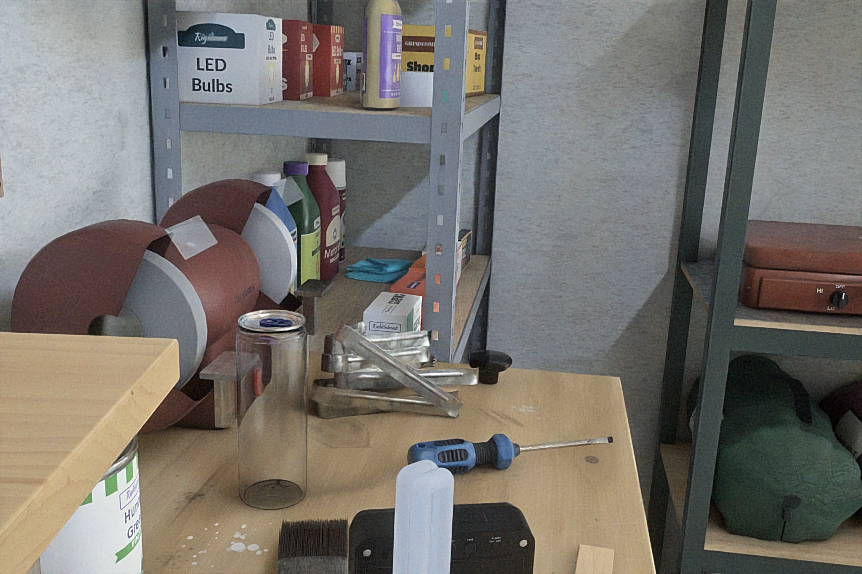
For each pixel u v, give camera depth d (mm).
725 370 1450
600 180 1854
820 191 1798
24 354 339
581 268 1906
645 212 1858
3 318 859
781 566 1525
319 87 1425
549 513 748
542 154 1857
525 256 1917
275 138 1652
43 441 267
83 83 972
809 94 1755
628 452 872
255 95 1144
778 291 1463
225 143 1403
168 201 1152
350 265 1693
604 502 771
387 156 1904
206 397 867
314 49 1411
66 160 949
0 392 302
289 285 1047
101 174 1025
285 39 1269
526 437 897
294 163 1443
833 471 1494
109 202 1049
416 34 1514
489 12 1780
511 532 597
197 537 690
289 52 1274
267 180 1309
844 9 1708
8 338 357
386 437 884
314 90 1427
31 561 233
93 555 534
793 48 1738
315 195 1584
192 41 1134
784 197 1811
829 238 1566
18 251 875
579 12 1777
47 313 766
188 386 823
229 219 1017
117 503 543
